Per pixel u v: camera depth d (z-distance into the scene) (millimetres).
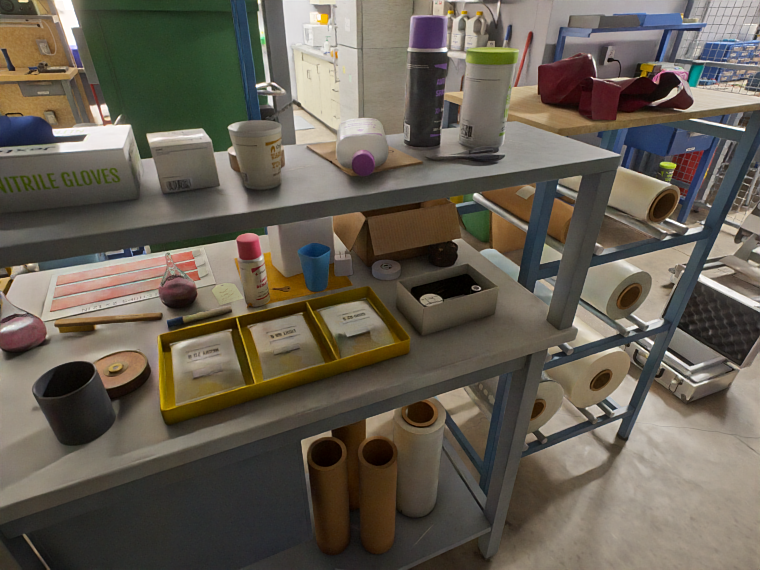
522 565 1404
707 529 1508
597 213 806
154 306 1009
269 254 1215
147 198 591
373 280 1104
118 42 2352
